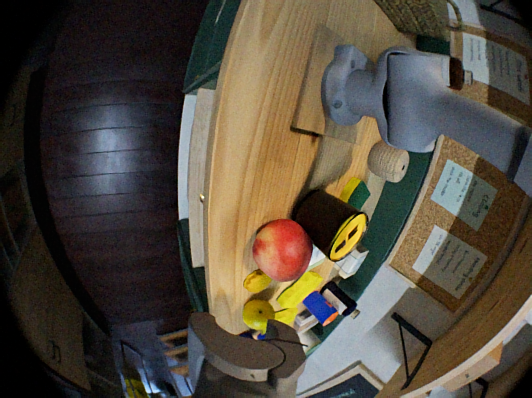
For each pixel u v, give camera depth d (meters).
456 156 0.299
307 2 0.148
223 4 0.242
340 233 0.243
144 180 0.877
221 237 0.241
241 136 0.198
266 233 0.237
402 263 0.424
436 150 0.336
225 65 0.158
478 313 0.187
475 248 0.262
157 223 1.024
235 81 0.164
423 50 0.292
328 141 0.276
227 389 0.058
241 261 0.282
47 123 0.319
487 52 0.145
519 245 0.148
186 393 2.790
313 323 0.596
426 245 0.370
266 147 0.222
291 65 0.187
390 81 0.154
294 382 0.076
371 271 0.497
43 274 0.307
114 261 0.894
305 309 0.553
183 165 0.895
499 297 0.141
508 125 0.056
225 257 0.260
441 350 0.223
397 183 0.429
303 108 0.213
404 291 0.420
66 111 0.400
